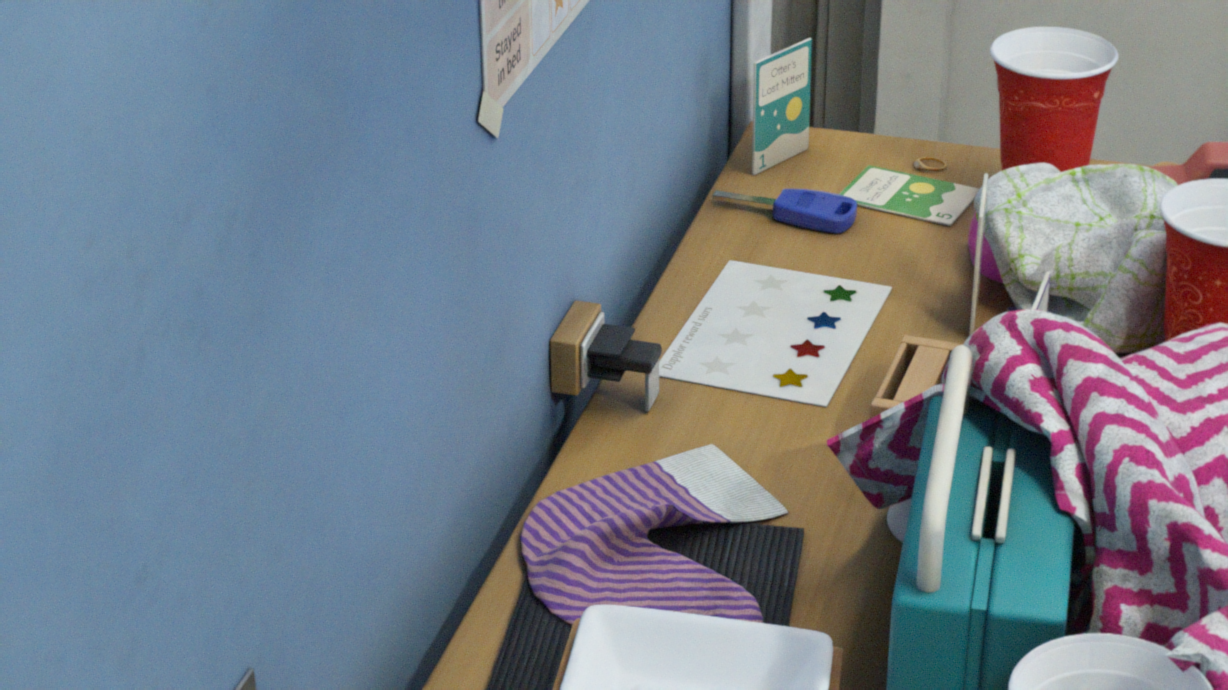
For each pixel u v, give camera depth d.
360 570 1.015
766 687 1.025
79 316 0.730
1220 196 1.283
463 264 1.097
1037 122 1.437
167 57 0.766
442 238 1.062
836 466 1.229
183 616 0.839
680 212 1.522
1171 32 2.408
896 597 0.953
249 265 0.854
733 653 1.026
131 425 0.777
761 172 1.545
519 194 1.169
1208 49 2.410
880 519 1.185
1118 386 1.021
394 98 0.977
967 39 2.453
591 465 1.232
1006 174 1.407
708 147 1.578
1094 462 1.001
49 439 0.722
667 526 1.162
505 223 1.153
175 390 0.806
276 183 0.868
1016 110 1.442
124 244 0.754
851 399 1.289
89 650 0.769
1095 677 0.925
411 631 1.095
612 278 1.373
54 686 0.748
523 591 1.126
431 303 1.059
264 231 0.863
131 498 0.784
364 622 1.029
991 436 1.060
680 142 1.496
